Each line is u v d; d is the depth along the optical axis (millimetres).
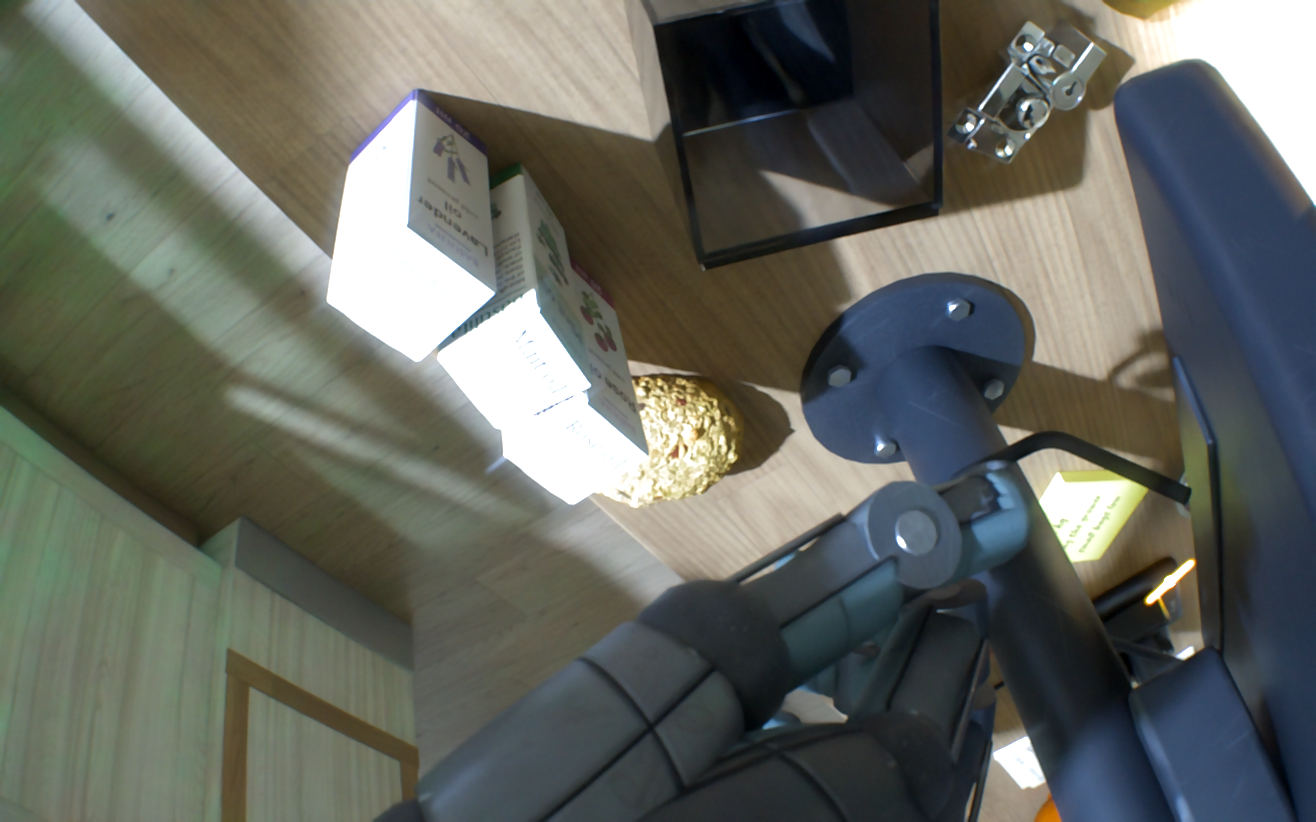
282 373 1498
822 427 441
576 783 116
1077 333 443
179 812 1244
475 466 1736
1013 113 342
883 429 450
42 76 1038
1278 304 158
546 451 306
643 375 408
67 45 1021
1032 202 382
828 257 383
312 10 270
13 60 1005
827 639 150
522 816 113
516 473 1769
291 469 1648
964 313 403
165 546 1522
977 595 182
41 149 1111
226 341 1428
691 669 134
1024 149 362
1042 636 314
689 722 127
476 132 315
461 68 297
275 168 306
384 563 1875
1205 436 240
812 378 417
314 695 1636
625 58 307
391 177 265
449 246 252
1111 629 630
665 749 123
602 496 456
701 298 385
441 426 1652
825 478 479
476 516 1829
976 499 174
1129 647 376
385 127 297
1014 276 409
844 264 387
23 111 1062
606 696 128
